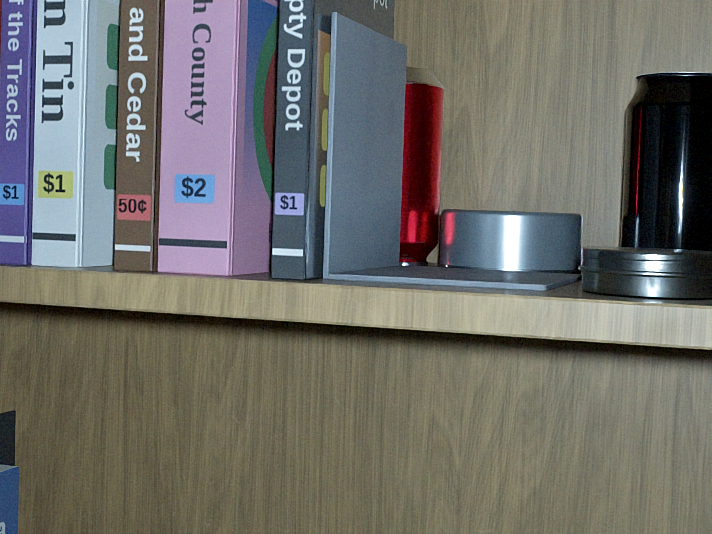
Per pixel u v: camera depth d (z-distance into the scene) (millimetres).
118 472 909
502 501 813
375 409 840
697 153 673
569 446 797
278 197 576
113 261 652
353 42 608
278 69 574
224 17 585
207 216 592
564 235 707
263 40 617
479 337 814
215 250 591
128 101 601
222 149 588
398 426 835
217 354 878
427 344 826
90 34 619
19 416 936
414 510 833
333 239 595
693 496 772
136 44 598
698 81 677
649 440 779
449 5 812
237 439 875
